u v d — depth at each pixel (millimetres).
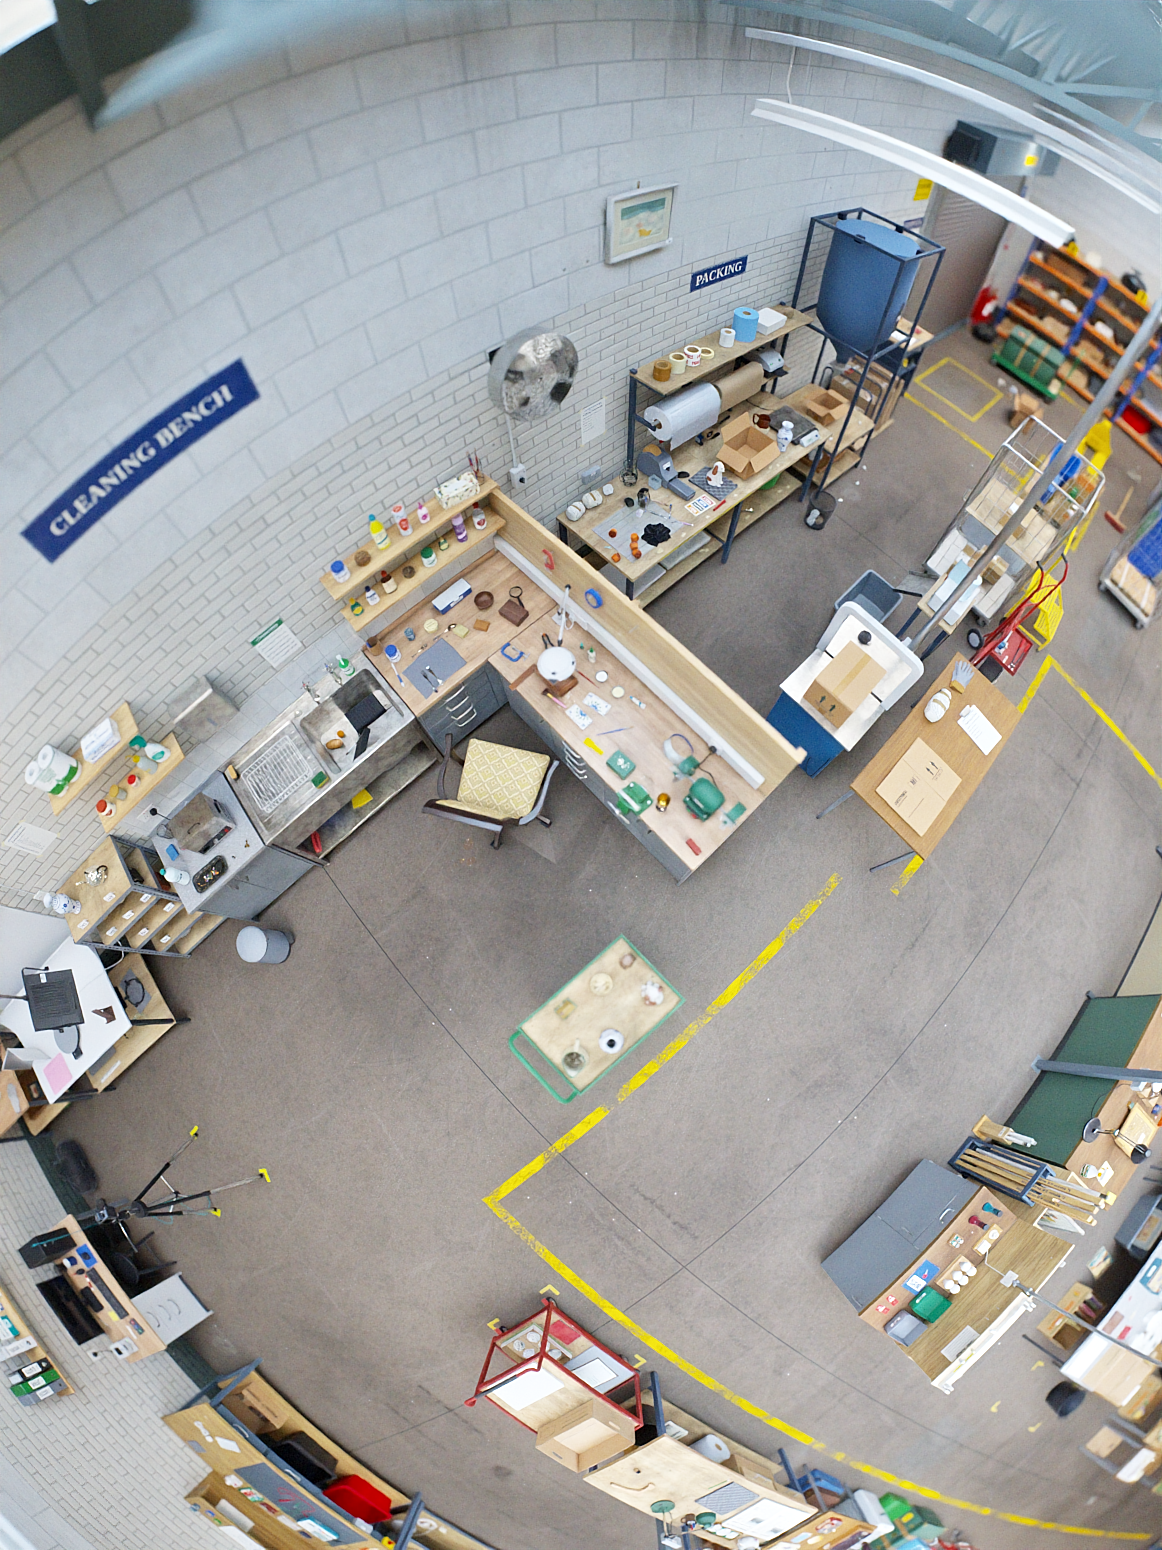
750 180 2606
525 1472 2141
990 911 3791
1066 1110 2695
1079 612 4787
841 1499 1770
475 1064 3535
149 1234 2793
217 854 3165
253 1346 2518
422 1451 2198
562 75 1515
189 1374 2117
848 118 2459
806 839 4061
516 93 1505
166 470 1871
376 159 1463
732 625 4719
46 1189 2575
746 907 3898
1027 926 3724
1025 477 5494
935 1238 2256
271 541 2547
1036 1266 1764
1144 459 5861
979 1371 2246
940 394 6016
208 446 1945
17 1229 1993
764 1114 3361
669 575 4649
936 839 3233
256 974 3737
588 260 2510
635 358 3369
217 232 1315
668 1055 3542
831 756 3752
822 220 3085
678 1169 3241
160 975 3699
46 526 1584
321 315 1874
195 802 3024
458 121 1500
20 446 1305
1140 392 5631
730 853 4041
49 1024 2105
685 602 4807
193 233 1256
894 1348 2501
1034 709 4398
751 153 2415
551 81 1521
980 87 2579
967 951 3693
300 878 4010
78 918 2676
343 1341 2637
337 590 2912
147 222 1106
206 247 1331
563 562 3277
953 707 3553
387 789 4050
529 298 2496
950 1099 3291
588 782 3945
